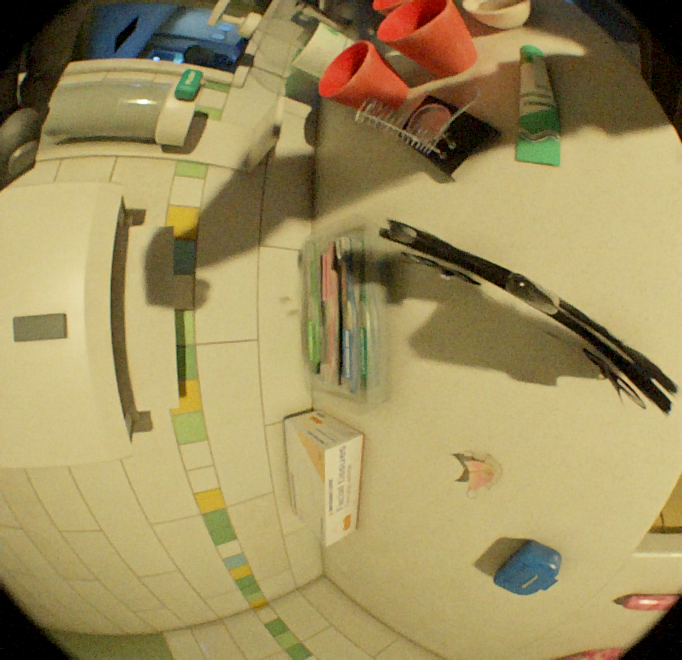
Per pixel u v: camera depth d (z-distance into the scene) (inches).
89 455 5.27
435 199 9.62
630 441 3.84
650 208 2.92
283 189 14.93
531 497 6.55
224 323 13.31
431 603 9.20
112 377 6.56
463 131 7.39
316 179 16.23
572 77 3.13
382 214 11.98
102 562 5.70
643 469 3.07
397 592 11.57
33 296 3.78
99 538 6.36
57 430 4.36
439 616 8.44
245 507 14.17
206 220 11.94
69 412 4.90
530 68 3.86
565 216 5.67
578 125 4.08
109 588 4.92
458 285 9.30
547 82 3.86
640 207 3.26
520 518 6.69
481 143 7.00
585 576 3.11
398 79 8.43
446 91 7.86
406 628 10.35
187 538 10.90
